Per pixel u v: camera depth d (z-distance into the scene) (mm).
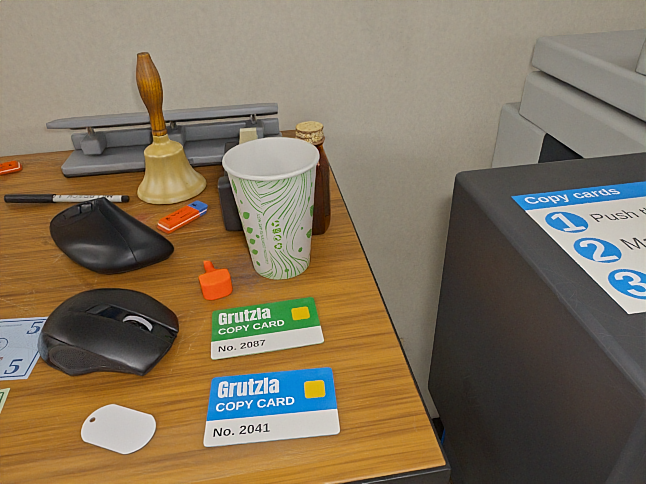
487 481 344
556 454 249
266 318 392
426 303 1008
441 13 694
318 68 710
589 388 216
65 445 305
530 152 646
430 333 1060
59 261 473
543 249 257
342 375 343
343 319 390
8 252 489
